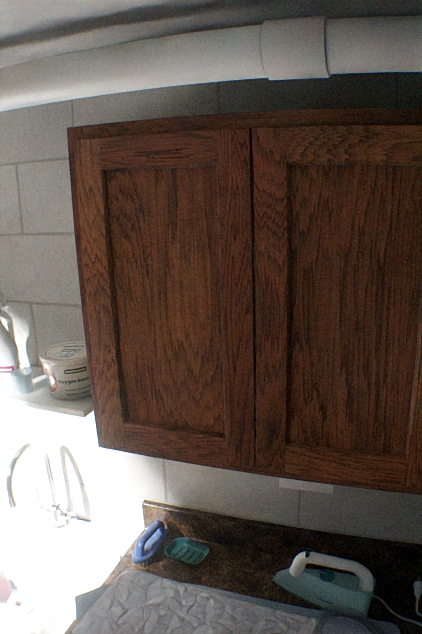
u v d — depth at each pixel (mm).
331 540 1380
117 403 1100
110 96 1251
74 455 1630
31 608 1651
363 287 872
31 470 1722
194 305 985
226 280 940
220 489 1478
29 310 1523
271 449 1009
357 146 801
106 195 977
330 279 887
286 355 943
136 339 1049
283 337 935
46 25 807
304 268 896
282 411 978
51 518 1704
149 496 1575
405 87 1029
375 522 1345
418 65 670
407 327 865
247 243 908
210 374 1016
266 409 987
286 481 1396
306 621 1079
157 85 814
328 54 692
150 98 1220
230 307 953
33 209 1419
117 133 949
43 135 1343
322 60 697
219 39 733
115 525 1666
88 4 719
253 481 1433
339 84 1073
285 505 1422
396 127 773
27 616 1629
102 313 1048
